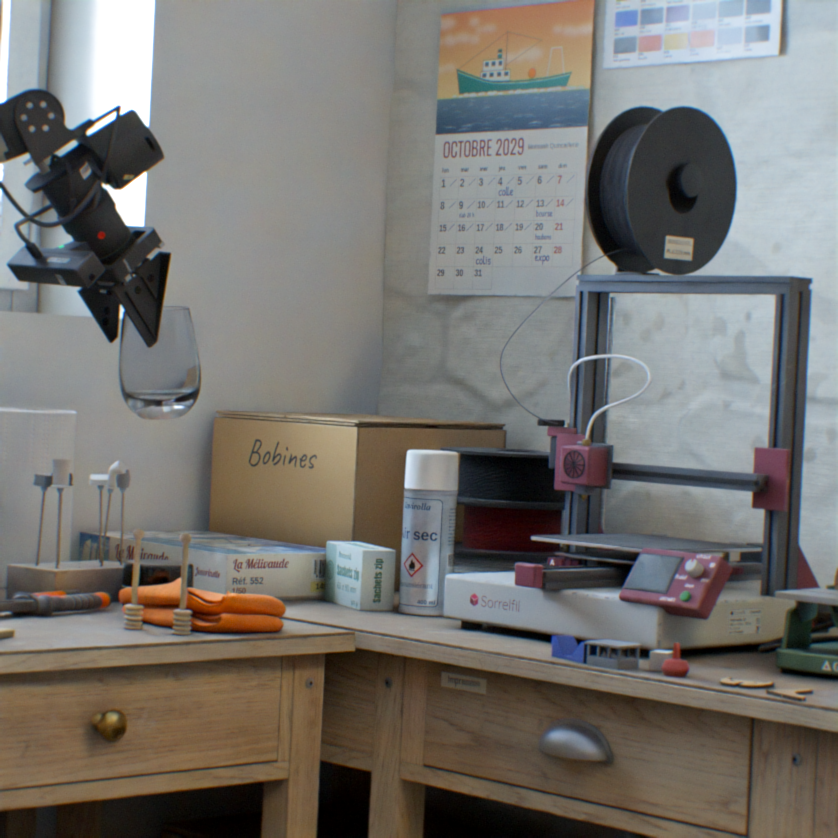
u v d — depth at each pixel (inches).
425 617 112.81
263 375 134.53
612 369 127.22
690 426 123.33
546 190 130.76
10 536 116.96
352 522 122.58
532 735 100.29
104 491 127.25
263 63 133.45
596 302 114.06
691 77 123.96
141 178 128.53
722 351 122.00
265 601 103.54
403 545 114.22
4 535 117.01
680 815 94.38
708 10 122.91
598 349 114.32
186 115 129.87
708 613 98.57
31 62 132.92
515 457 119.82
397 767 106.22
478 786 102.64
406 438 125.17
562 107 130.03
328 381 137.95
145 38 128.54
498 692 101.78
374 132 139.52
